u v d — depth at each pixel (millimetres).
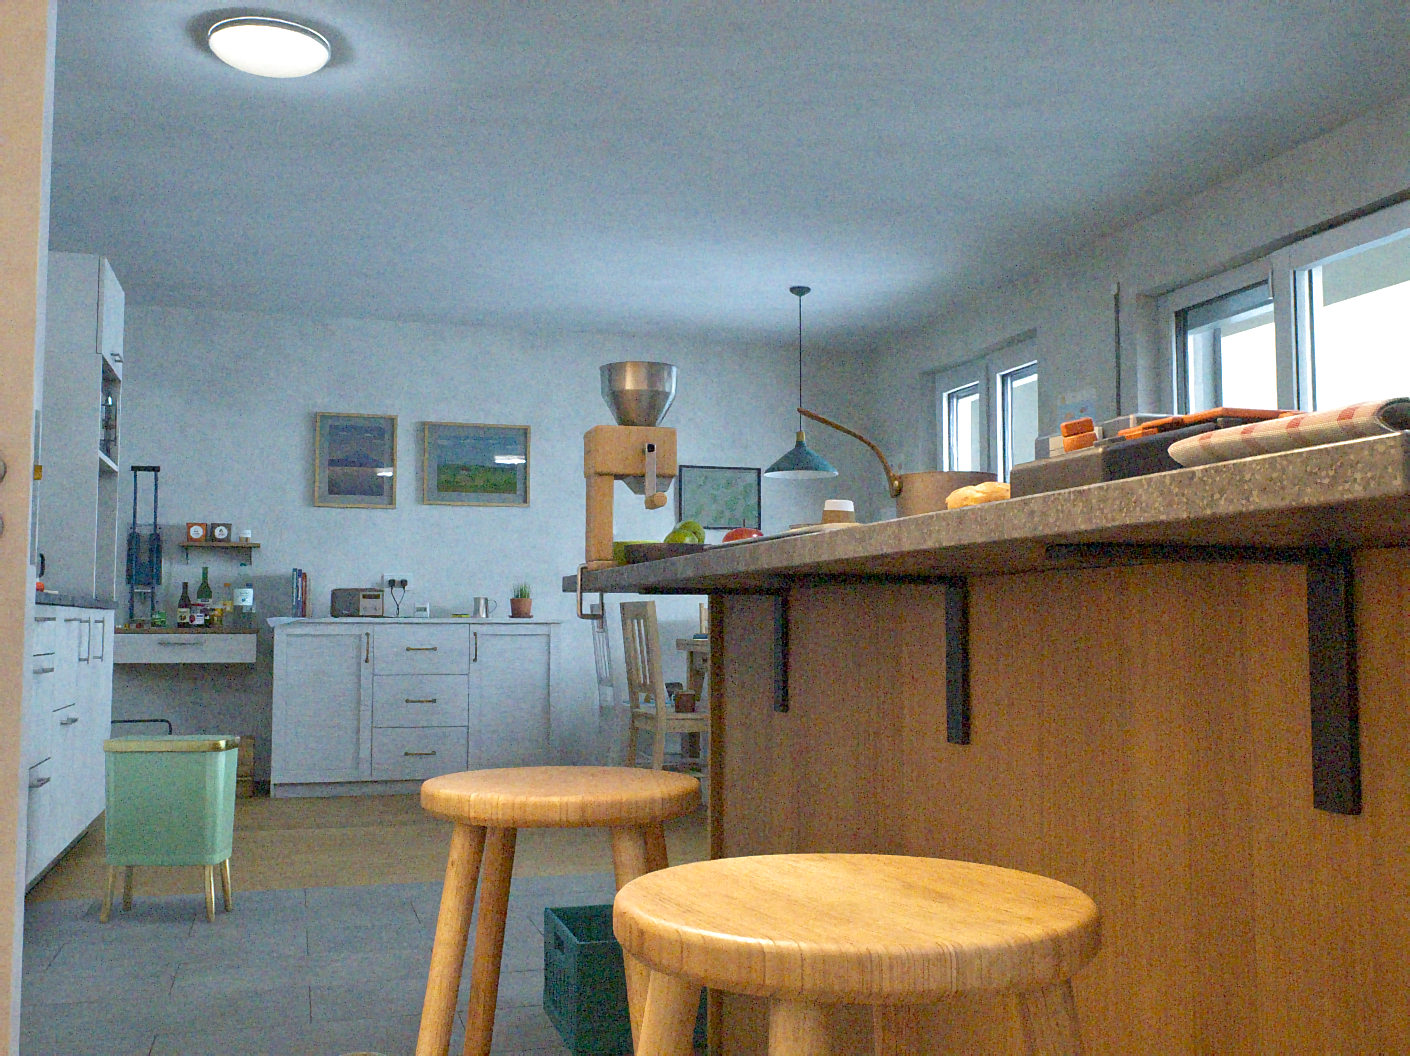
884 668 1855
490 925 1598
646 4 3487
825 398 7790
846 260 5936
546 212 5250
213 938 3577
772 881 933
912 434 7298
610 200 5100
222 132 4399
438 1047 1384
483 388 7242
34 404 2061
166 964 3305
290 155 4615
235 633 6542
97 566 5431
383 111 4217
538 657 6823
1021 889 898
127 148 4549
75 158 4647
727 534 2269
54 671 4104
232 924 3744
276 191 4999
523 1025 2806
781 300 6671
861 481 7817
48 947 3475
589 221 5366
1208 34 3660
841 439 7800
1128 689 1314
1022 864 1496
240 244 5698
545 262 5976
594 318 7069
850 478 7799
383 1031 2763
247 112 4227
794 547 1357
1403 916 984
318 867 4621
